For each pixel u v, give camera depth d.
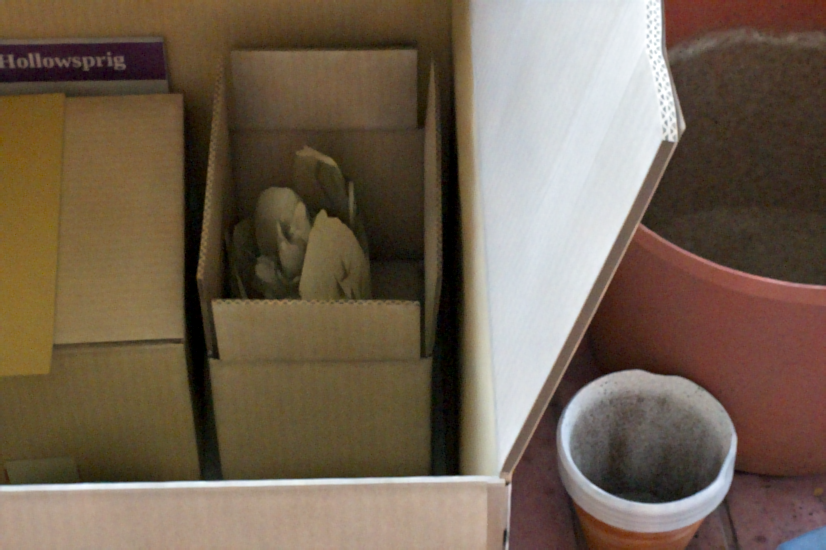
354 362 1.418
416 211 1.629
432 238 1.420
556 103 1.004
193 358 1.480
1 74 1.560
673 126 0.842
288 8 1.531
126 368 1.411
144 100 1.548
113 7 1.525
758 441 1.548
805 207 1.762
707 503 1.446
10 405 1.431
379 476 1.510
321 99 1.546
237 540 1.014
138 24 1.538
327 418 1.461
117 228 1.461
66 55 1.549
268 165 1.592
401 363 1.419
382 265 1.667
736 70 1.681
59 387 1.420
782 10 1.647
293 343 1.396
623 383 1.513
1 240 1.452
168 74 1.575
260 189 1.611
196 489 0.999
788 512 1.568
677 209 1.754
